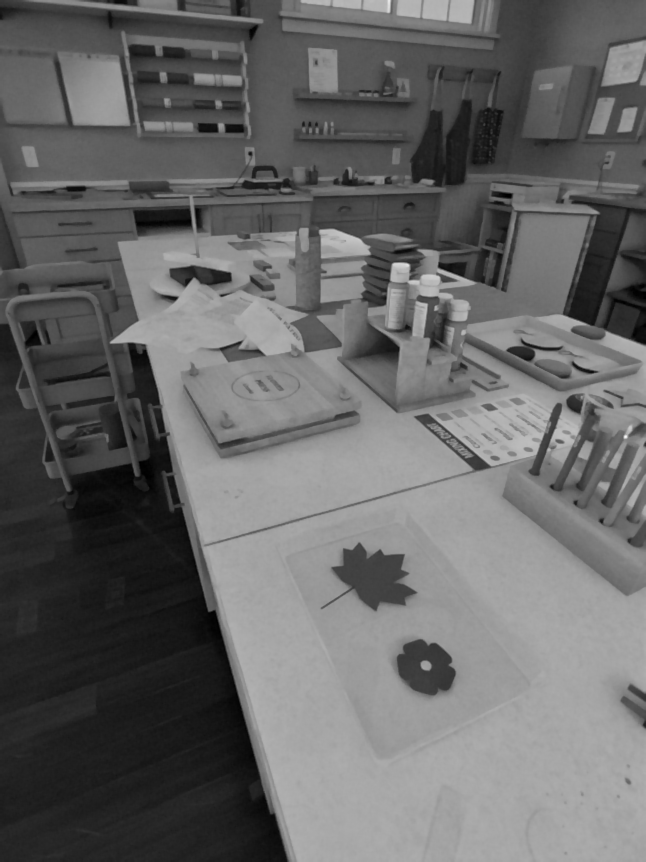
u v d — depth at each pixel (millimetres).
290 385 677
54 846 933
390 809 280
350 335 819
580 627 386
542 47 3708
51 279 1749
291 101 3329
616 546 412
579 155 3598
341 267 1415
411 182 3942
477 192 4240
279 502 515
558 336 945
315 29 3168
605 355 861
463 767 299
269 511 503
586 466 462
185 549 1610
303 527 482
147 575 1513
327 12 3198
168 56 2885
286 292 1222
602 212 2985
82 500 1822
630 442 423
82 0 2578
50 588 1466
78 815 976
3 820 968
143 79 2881
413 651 362
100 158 3066
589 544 437
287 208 3004
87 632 1337
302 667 355
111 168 3114
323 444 614
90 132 2982
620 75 3208
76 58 2758
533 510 490
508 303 1154
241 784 1026
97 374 1756
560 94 3410
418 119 3729
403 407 689
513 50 3756
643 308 3057
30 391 1535
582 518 437
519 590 417
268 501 516
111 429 1750
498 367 829
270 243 1794
